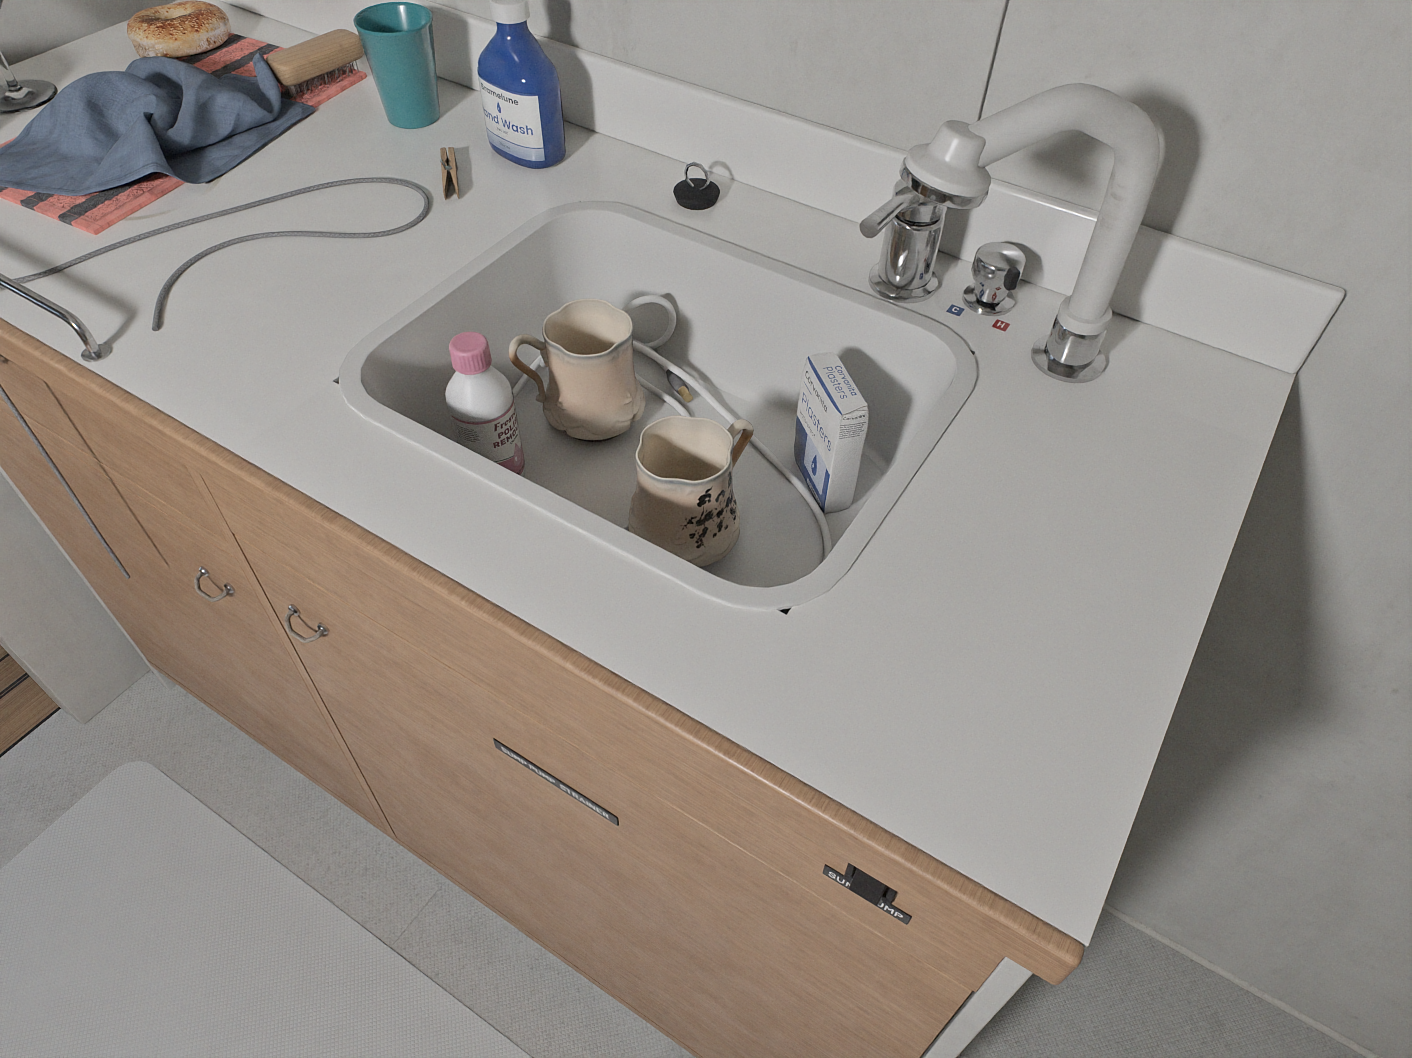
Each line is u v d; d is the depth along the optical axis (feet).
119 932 4.114
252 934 4.120
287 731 3.912
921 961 1.919
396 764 3.258
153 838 4.383
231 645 3.465
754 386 2.746
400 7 2.870
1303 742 3.046
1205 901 3.859
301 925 4.148
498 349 2.638
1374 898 3.322
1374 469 2.362
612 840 2.503
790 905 2.111
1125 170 1.905
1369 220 2.028
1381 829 3.102
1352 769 3.008
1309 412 2.359
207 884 4.254
